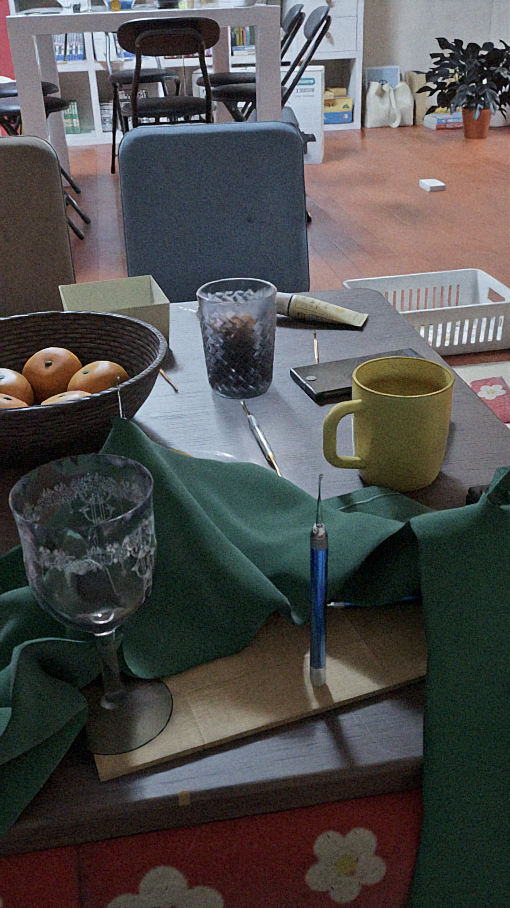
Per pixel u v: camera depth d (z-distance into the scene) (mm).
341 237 2856
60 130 3619
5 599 535
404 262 2581
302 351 969
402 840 458
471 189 3436
